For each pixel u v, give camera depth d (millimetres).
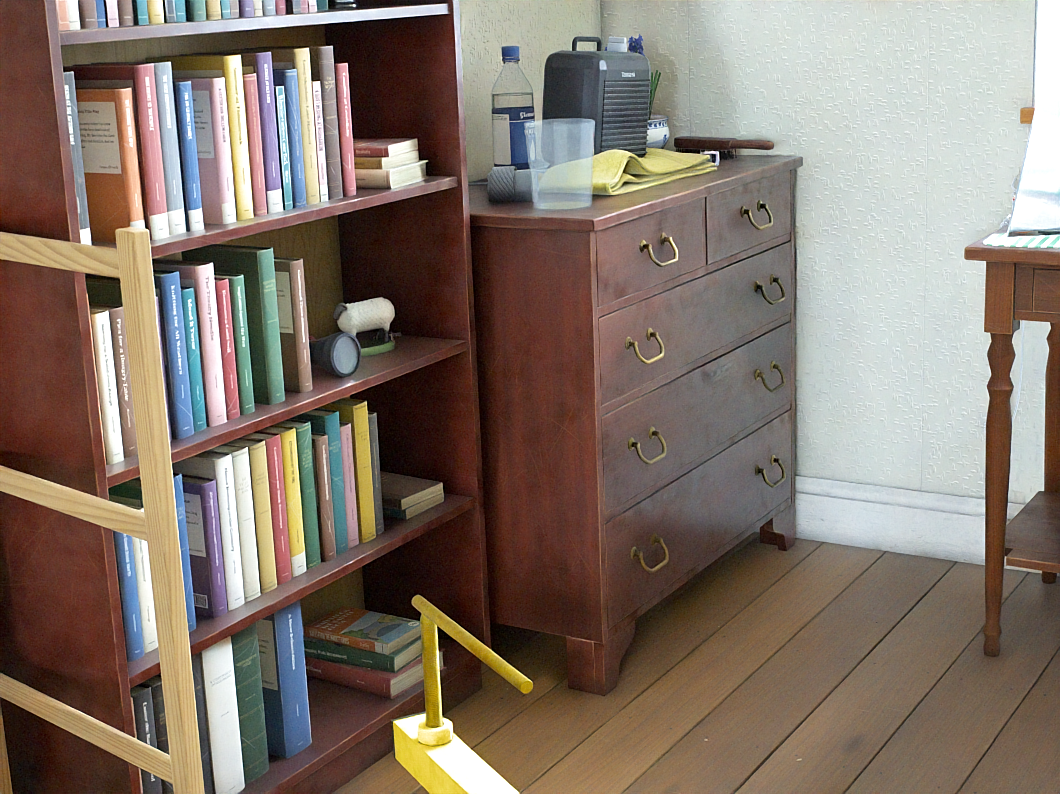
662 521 3085
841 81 3434
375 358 2725
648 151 3254
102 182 2193
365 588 3076
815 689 2945
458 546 2941
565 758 2728
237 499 2416
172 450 2239
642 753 2734
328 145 2518
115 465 2180
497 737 2813
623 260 2854
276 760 2567
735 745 2748
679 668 3057
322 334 2902
